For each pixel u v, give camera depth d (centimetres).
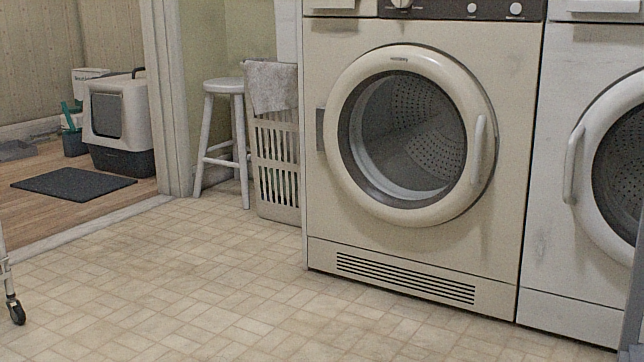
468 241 144.5
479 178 134.2
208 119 228.7
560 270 134.2
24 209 227.5
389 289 164.2
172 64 221.8
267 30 234.6
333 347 137.9
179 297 161.1
